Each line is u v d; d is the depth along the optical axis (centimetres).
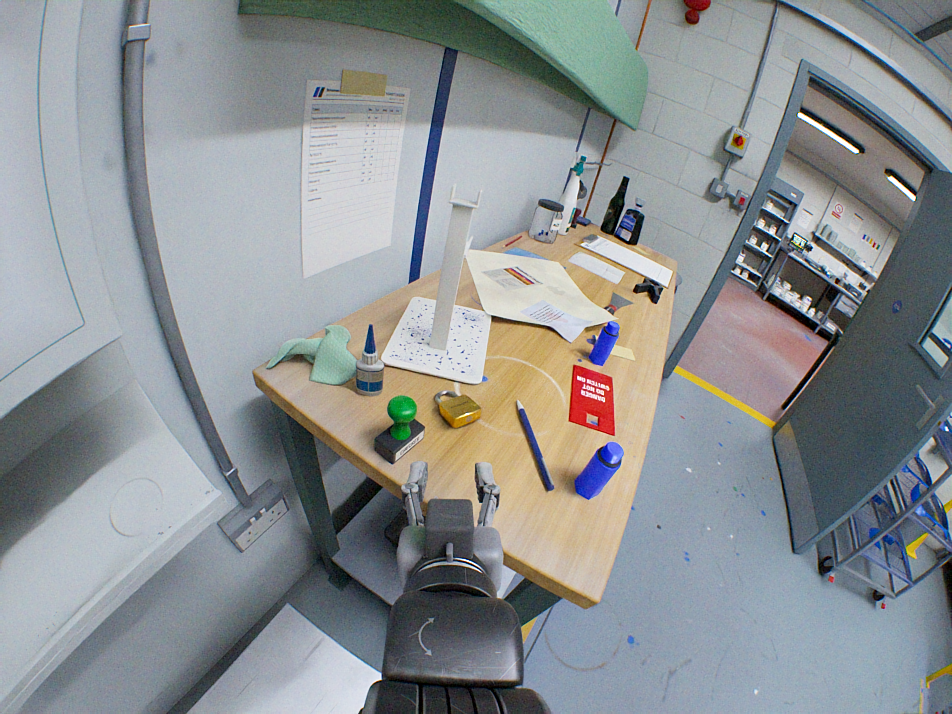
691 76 130.4
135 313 30.2
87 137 16.2
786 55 95.1
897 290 106.9
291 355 45.4
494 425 44.5
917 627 84.2
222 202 34.3
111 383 29.7
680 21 114.6
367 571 82.4
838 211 369.8
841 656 85.4
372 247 63.6
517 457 41.4
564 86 89.1
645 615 107.2
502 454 41.3
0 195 5.4
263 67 28.0
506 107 75.3
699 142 148.2
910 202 215.9
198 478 27.2
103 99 15.4
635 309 80.3
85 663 27.6
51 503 18.7
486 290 70.6
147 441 27.9
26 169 6.2
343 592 97.9
